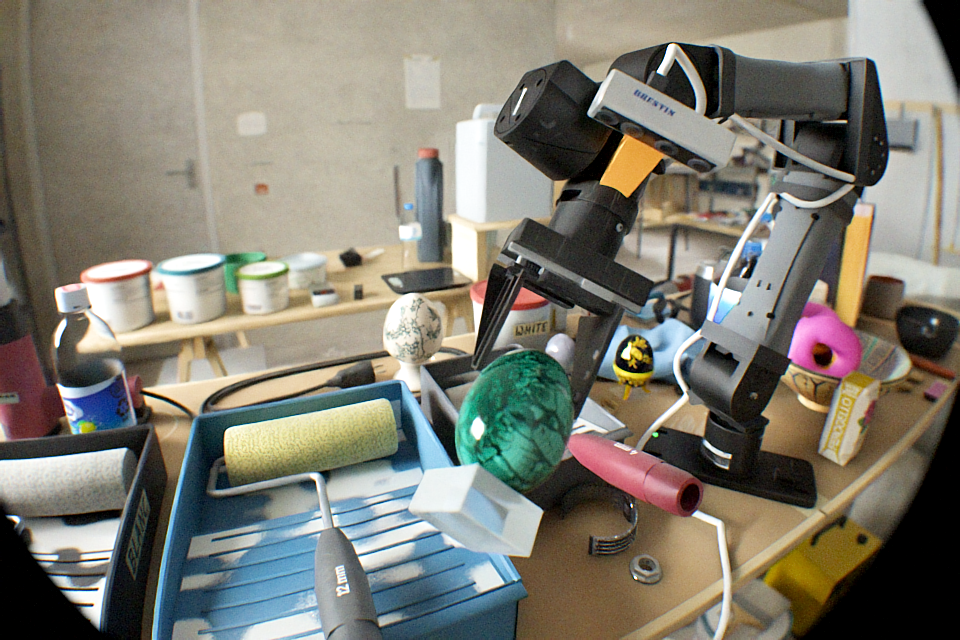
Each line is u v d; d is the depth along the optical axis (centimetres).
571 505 44.0
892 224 292.4
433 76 267.7
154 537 38.8
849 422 45.1
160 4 210.9
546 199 125.3
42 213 205.5
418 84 265.2
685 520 41.5
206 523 41.1
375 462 51.0
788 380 55.5
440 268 132.2
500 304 30.5
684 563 36.6
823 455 48.2
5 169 172.6
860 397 44.1
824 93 37.6
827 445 47.5
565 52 696.8
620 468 34.7
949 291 166.7
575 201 34.4
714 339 45.3
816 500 41.7
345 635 22.0
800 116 38.3
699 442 50.7
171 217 233.4
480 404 25.5
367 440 48.7
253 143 237.6
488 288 35.6
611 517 42.6
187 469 40.0
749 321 43.6
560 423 25.1
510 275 35.7
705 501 43.7
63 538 36.4
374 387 54.7
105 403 45.1
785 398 61.0
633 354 61.8
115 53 207.5
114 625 24.5
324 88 245.9
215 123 228.4
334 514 39.5
